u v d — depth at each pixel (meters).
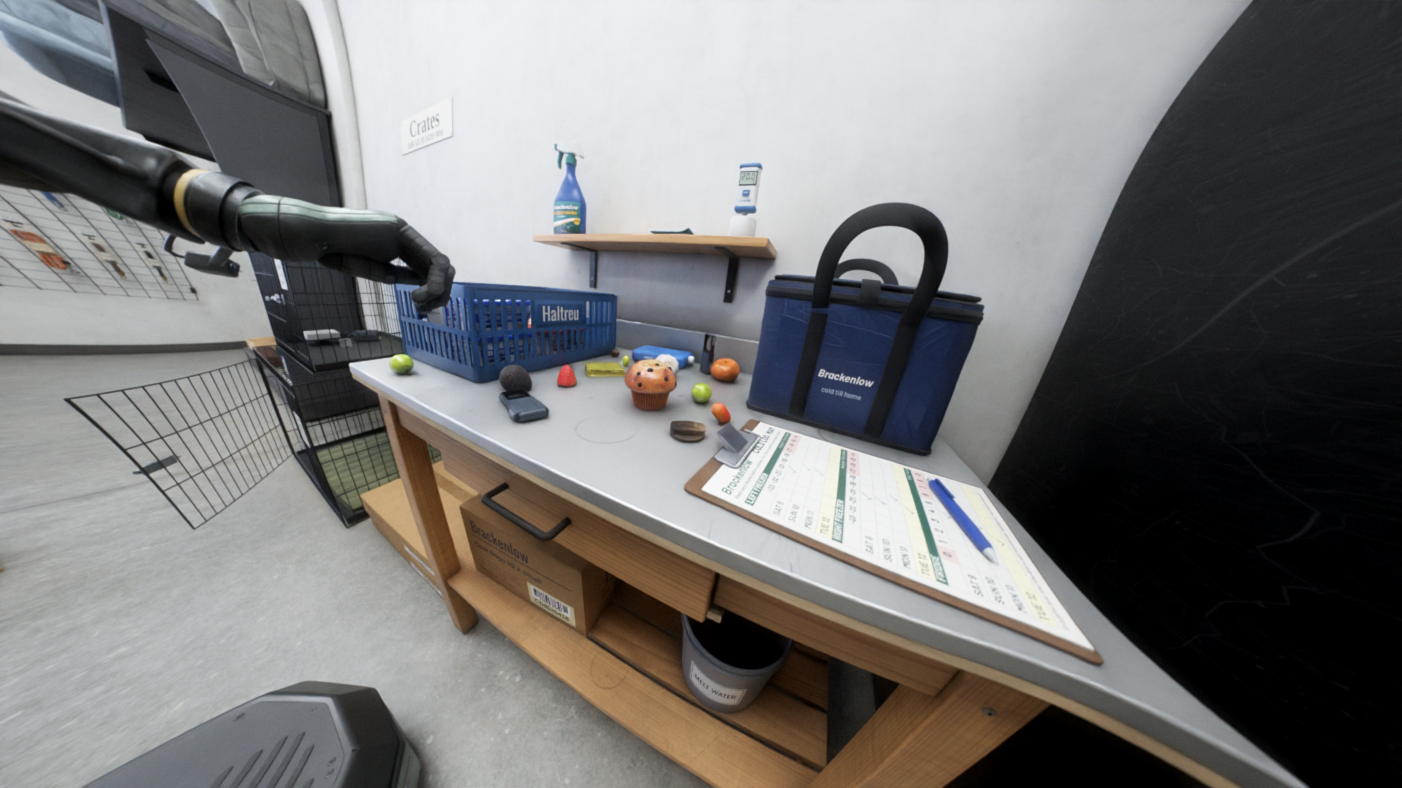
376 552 0.981
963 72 0.459
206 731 0.400
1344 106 0.247
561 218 0.804
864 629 0.187
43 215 2.118
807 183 0.624
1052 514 0.397
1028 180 0.463
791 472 0.323
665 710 0.524
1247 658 0.213
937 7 0.447
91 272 2.236
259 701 0.427
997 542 0.234
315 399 1.719
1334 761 0.193
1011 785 0.330
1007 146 0.463
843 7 0.502
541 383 0.527
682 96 0.679
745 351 0.761
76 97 2.142
